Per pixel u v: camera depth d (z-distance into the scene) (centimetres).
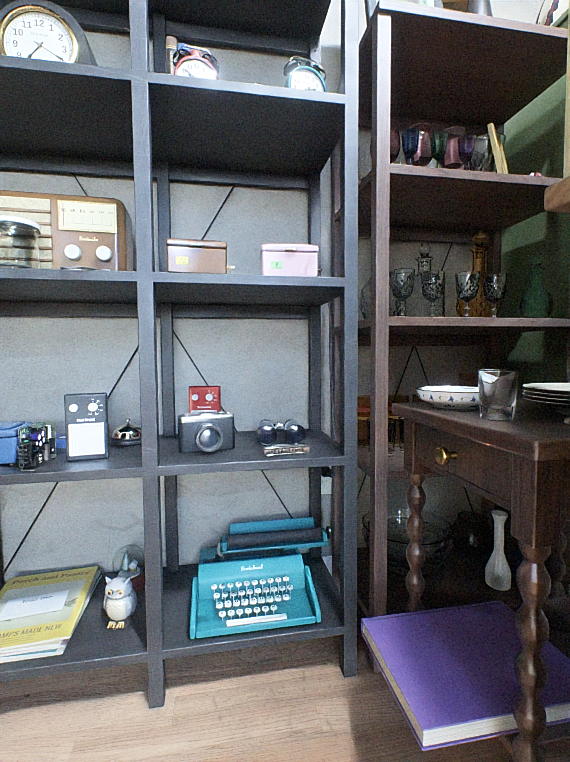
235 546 101.1
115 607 83.4
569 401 57.0
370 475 86.3
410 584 75.5
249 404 112.4
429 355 121.5
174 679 85.1
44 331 101.9
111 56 101.2
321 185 112.6
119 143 92.2
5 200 81.3
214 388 98.9
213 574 92.4
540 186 87.8
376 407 83.1
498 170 90.9
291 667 88.2
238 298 95.1
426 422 64.5
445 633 66.9
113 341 105.0
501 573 96.4
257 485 114.1
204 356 109.4
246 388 112.0
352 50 78.1
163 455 84.2
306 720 75.3
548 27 84.5
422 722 50.7
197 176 104.0
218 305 106.8
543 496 44.9
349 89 78.4
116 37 101.1
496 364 120.8
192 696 80.8
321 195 112.8
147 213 72.9
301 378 114.7
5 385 100.9
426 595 95.1
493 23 82.2
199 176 104.1
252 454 84.5
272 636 81.7
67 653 77.3
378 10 78.3
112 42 101.0
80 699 80.3
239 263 109.7
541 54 90.1
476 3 96.1
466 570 106.1
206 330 109.1
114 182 102.9
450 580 101.4
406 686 56.2
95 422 80.8
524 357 114.4
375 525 84.5
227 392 111.1
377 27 78.8
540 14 114.9
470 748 69.7
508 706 52.9
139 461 79.4
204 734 72.7
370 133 114.4
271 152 96.7
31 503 103.5
